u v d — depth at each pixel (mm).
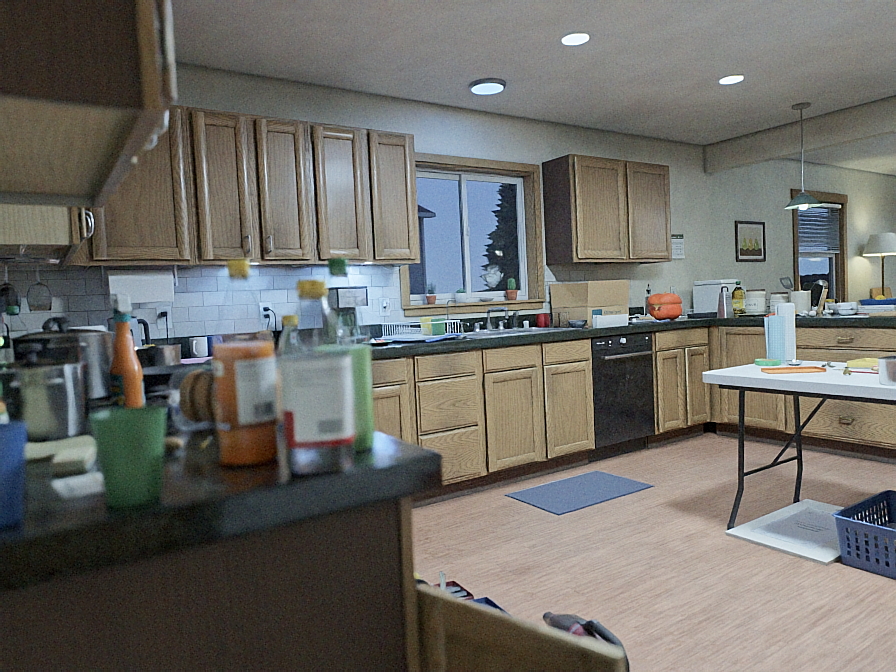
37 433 1136
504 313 4516
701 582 2450
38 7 676
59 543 658
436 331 3685
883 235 7156
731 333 4655
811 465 3963
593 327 4216
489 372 3685
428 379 3441
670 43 3347
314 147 3378
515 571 2627
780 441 4493
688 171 5650
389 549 919
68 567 663
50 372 1148
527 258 4731
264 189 3230
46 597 687
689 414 4690
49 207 1974
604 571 2587
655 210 4924
